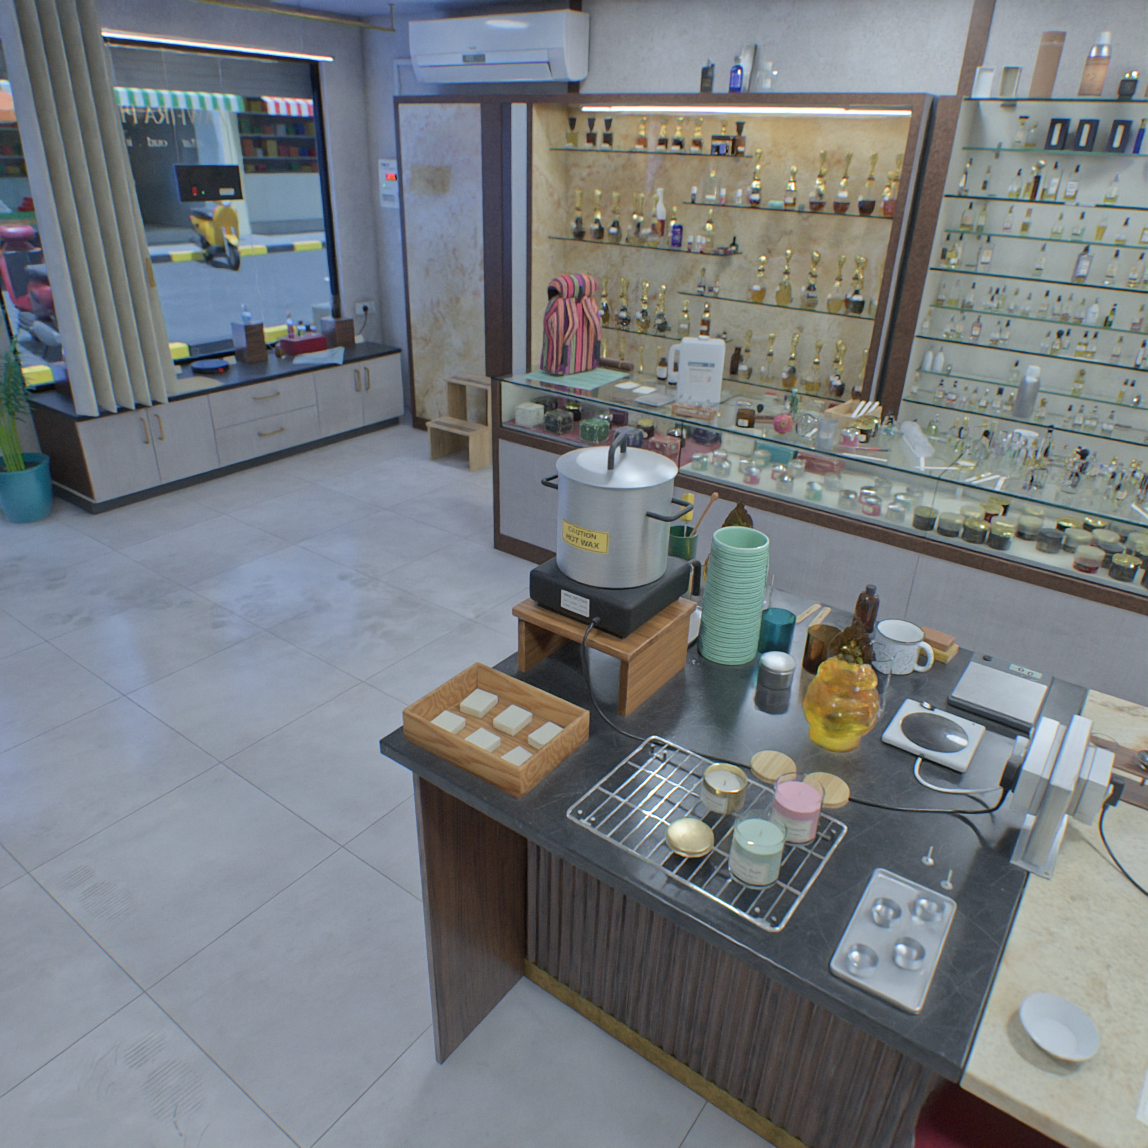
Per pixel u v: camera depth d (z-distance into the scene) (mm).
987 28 3465
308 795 2599
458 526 4463
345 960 2077
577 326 3756
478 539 4325
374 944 2122
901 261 3783
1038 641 2813
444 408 5719
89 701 2988
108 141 3803
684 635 1588
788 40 3938
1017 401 3721
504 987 1987
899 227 3650
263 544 4192
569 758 1379
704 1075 1763
